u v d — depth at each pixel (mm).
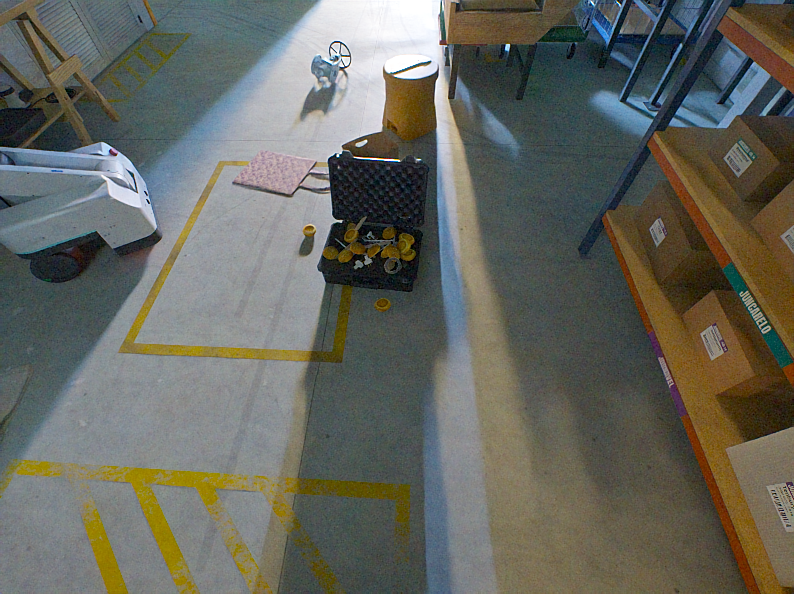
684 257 1264
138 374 1539
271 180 2262
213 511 1243
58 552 1179
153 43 3558
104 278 1845
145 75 3156
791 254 932
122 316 1710
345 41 3488
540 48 3329
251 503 1256
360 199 1777
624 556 1150
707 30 1092
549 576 1125
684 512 1216
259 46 3459
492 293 1750
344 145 1943
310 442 1370
